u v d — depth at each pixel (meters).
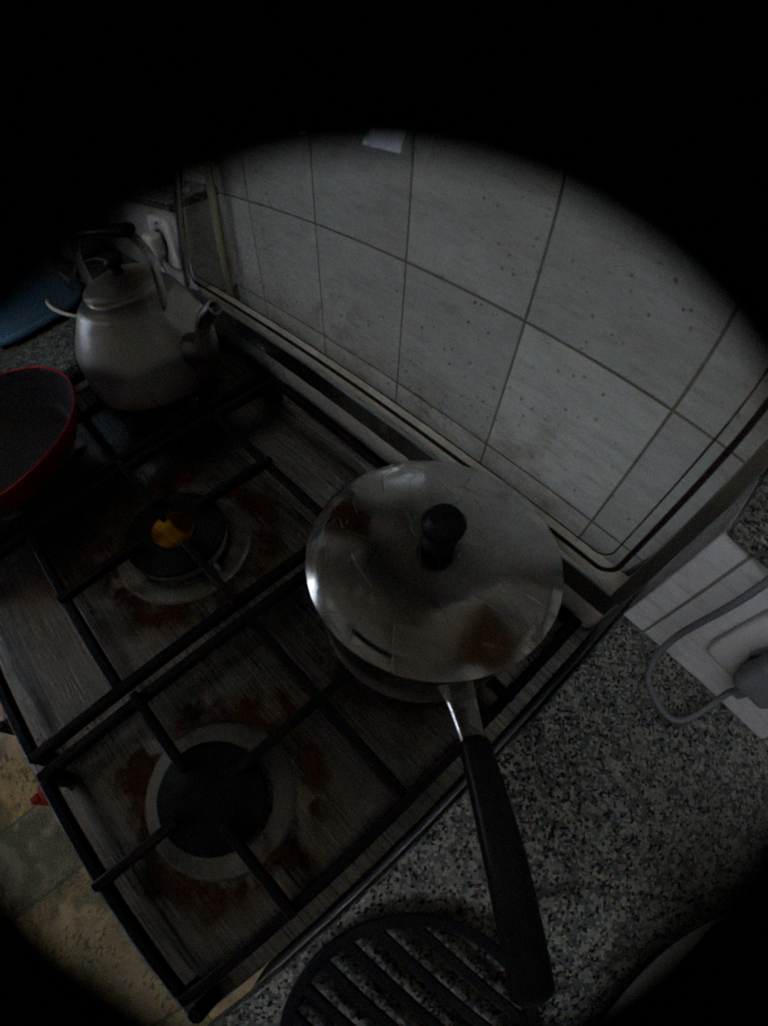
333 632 0.273
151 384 0.472
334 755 0.370
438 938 0.278
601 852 0.302
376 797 0.356
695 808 0.313
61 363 0.565
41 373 0.485
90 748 0.369
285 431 0.543
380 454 0.506
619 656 0.372
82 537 0.471
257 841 0.336
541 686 0.398
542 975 0.179
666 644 0.333
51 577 0.408
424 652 0.259
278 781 0.357
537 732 0.343
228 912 0.315
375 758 0.337
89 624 0.423
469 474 0.322
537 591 0.277
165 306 0.433
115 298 0.407
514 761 0.333
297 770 0.365
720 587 0.289
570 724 0.346
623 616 0.390
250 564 0.455
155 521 0.448
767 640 0.271
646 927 0.276
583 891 0.290
